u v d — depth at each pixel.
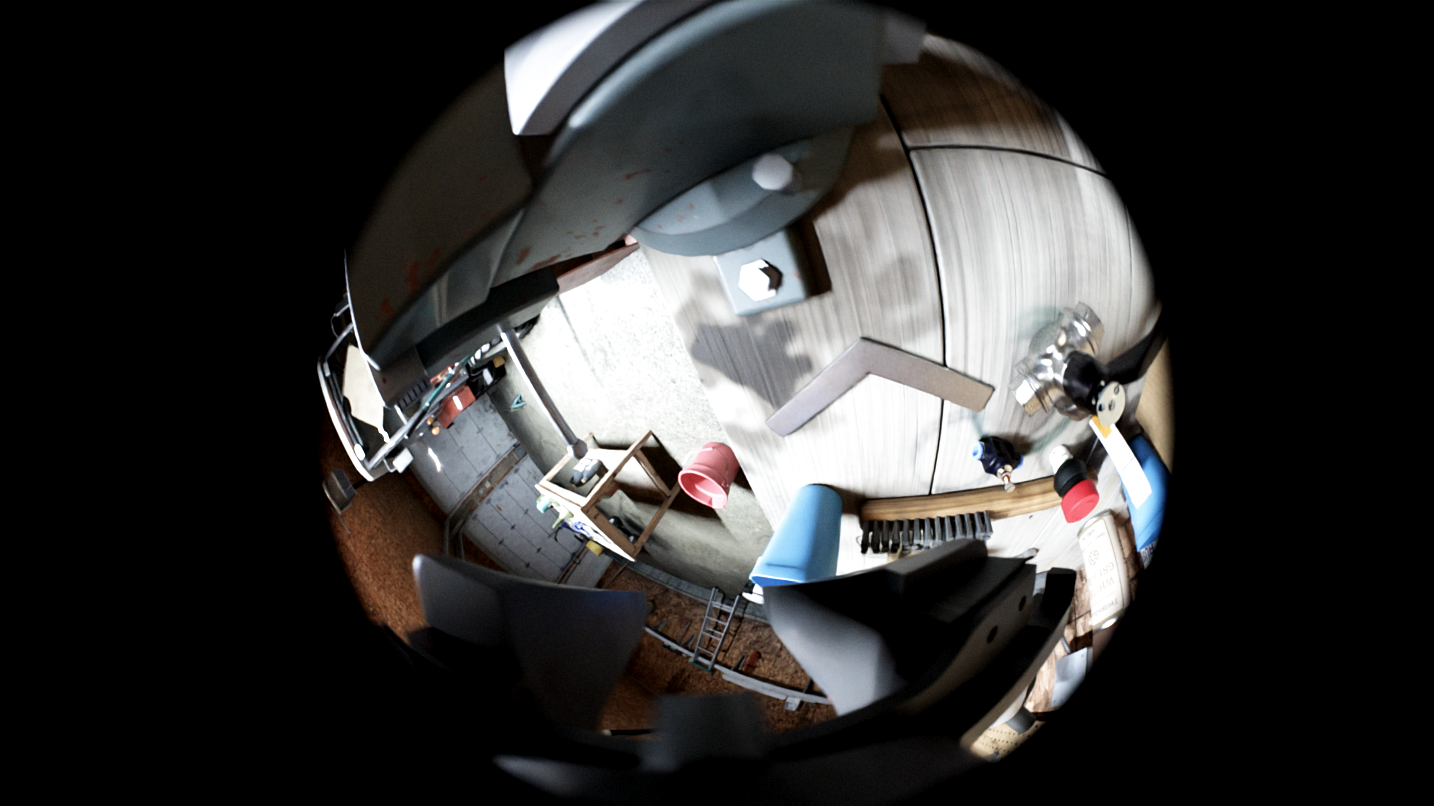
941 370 0.130
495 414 3.734
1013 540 0.178
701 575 3.848
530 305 0.135
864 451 0.195
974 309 0.105
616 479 1.964
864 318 0.139
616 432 1.931
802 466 0.231
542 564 4.087
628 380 1.493
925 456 0.174
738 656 3.252
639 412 1.639
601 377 1.589
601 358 1.476
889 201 0.094
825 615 0.051
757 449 0.239
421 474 2.128
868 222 0.106
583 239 0.099
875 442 0.186
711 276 0.158
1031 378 0.085
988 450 0.130
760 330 0.170
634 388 1.514
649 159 0.057
